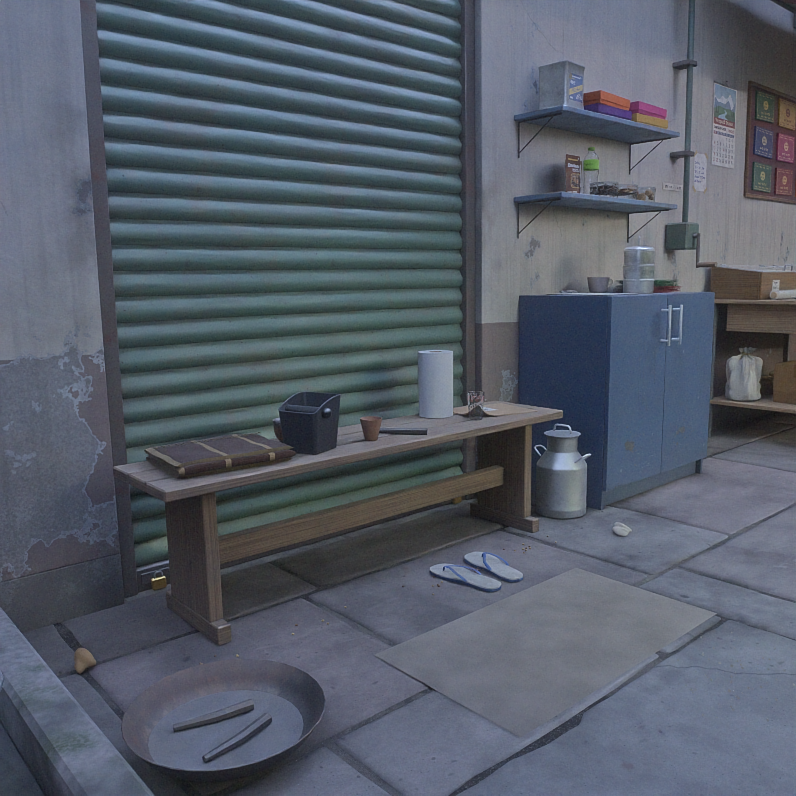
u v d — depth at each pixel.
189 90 2.241
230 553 2.110
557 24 3.213
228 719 1.547
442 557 2.569
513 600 2.200
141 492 2.285
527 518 2.804
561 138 3.314
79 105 1.982
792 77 4.789
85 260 2.040
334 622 2.093
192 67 2.245
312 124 2.531
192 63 2.233
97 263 2.096
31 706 1.444
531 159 3.198
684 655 1.866
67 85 1.957
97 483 2.131
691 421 3.423
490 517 2.938
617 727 1.572
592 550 2.605
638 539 2.704
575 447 2.956
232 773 1.325
